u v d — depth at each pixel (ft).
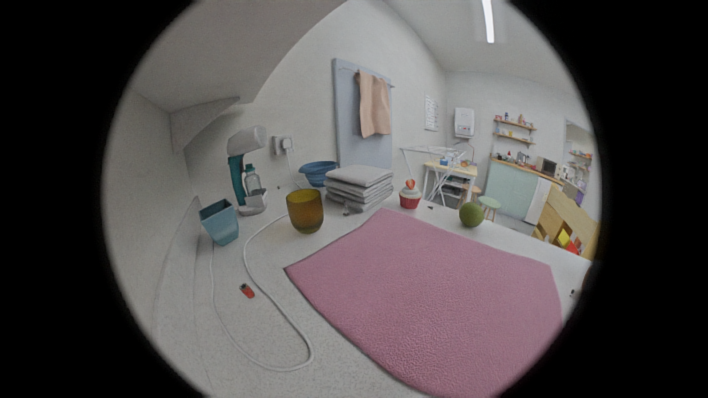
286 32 0.358
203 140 1.132
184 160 0.982
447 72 6.404
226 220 0.824
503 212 5.625
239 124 1.415
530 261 0.454
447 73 6.442
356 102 2.496
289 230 1.097
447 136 8.392
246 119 1.458
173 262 0.364
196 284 0.480
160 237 0.352
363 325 0.447
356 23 1.833
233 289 0.547
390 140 3.570
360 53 2.245
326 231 1.088
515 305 0.290
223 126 1.271
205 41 0.173
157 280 0.197
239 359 0.220
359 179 1.269
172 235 0.497
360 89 2.258
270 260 0.796
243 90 0.903
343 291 0.614
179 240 0.522
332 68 2.011
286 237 1.017
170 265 0.325
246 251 0.843
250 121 1.506
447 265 0.683
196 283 0.486
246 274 0.665
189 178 1.098
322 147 2.427
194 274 0.539
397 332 0.401
